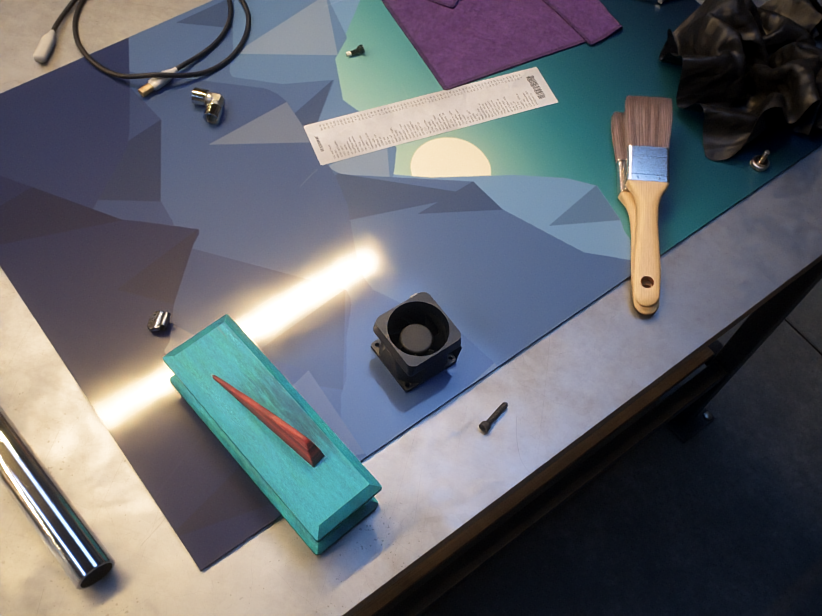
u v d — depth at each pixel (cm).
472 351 90.3
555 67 109.7
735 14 107.1
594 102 107.5
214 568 78.6
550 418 88.0
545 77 108.7
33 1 108.4
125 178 96.8
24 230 92.8
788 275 98.3
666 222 99.9
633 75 110.1
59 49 105.2
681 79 105.4
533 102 106.6
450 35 110.4
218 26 108.4
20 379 85.5
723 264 98.3
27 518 77.3
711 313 95.2
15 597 76.2
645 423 156.9
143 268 91.8
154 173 97.5
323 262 93.8
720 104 108.0
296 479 77.1
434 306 86.4
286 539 80.3
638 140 100.3
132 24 108.0
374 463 84.3
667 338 93.3
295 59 106.9
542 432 87.2
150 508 80.7
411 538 81.3
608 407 89.0
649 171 98.5
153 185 96.7
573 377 90.3
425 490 83.5
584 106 107.0
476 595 164.3
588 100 107.5
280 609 77.4
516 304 93.3
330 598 78.2
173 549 79.1
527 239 97.3
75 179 96.3
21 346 87.1
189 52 106.1
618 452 153.9
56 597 76.4
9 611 75.6
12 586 76.6
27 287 89.7
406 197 98.6
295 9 110.8
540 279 95.0
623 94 108.5
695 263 98.1
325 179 98.9
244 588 78.0
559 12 113.5
